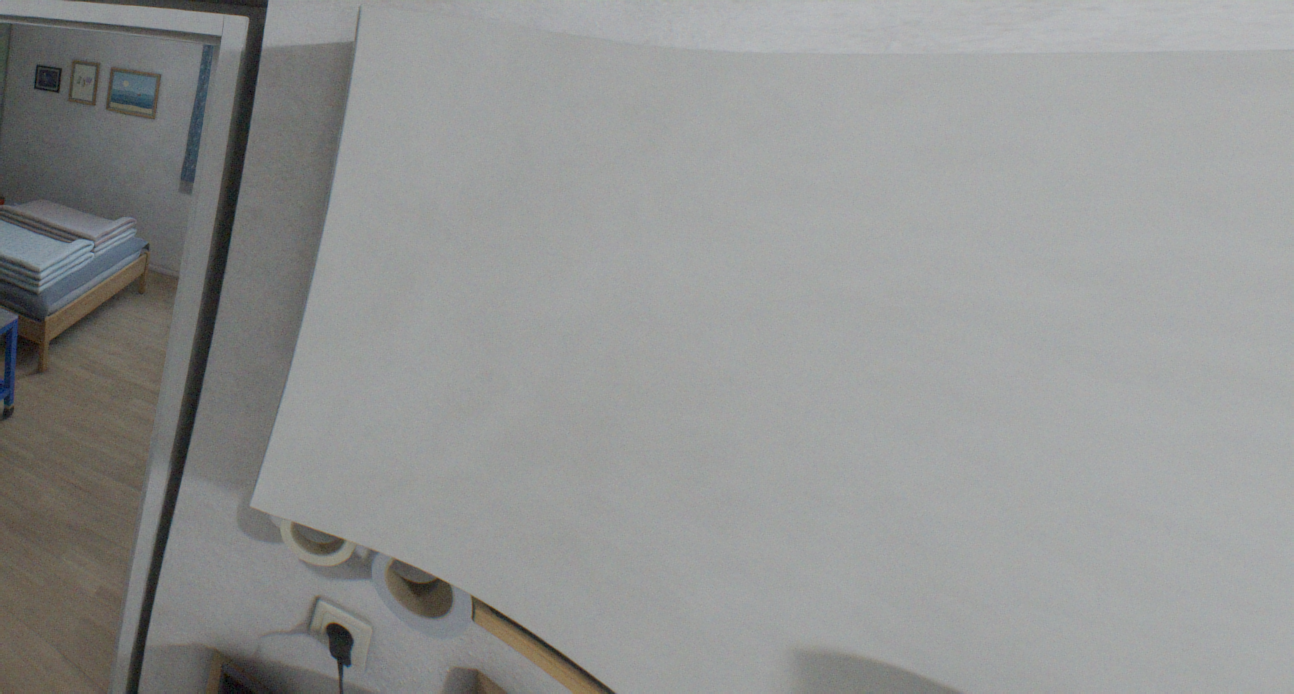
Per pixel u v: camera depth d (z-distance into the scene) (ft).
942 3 1.303
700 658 0.876
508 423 0.974
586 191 0.903
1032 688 0.768
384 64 1.078
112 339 10.993
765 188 0.781
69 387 9.004
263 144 2.183
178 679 2.533
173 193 14.794
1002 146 0.712
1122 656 0.743
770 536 0.822
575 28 1.631
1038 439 0.732
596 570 0.917
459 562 1.024
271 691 2.275
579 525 0.922
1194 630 0.727
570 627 0.945
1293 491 0.697
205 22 2.262
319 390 1.167
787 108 0.767
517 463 0.966
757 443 0.812
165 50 14.660
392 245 1.087
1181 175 0.687
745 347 0.805
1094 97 0.695
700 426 0.836
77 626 4.466
